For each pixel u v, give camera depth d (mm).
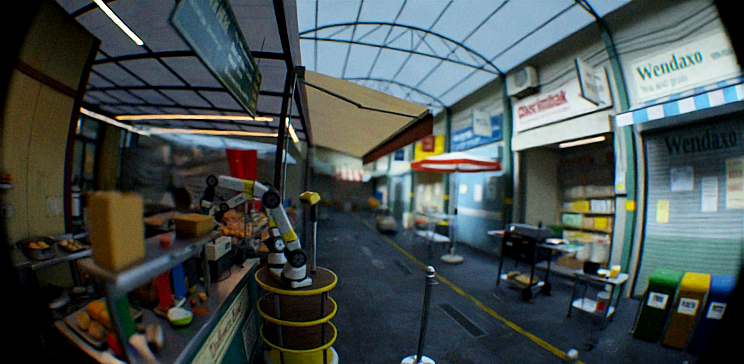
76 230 1287
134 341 441
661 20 1297
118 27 1131
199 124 5339
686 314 577
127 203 445
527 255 3067
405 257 5613
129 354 310
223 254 1477
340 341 2100
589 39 2895
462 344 2024
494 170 5624
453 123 8118
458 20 4451
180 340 592
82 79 1076
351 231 8882
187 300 911
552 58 3894
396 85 8312
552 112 3949
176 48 1773
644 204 2066
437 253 6023
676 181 1529
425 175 10325
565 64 3581
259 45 1910
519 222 4915
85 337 248
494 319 2475
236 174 5541
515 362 1561
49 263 477
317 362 1477
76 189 1280
